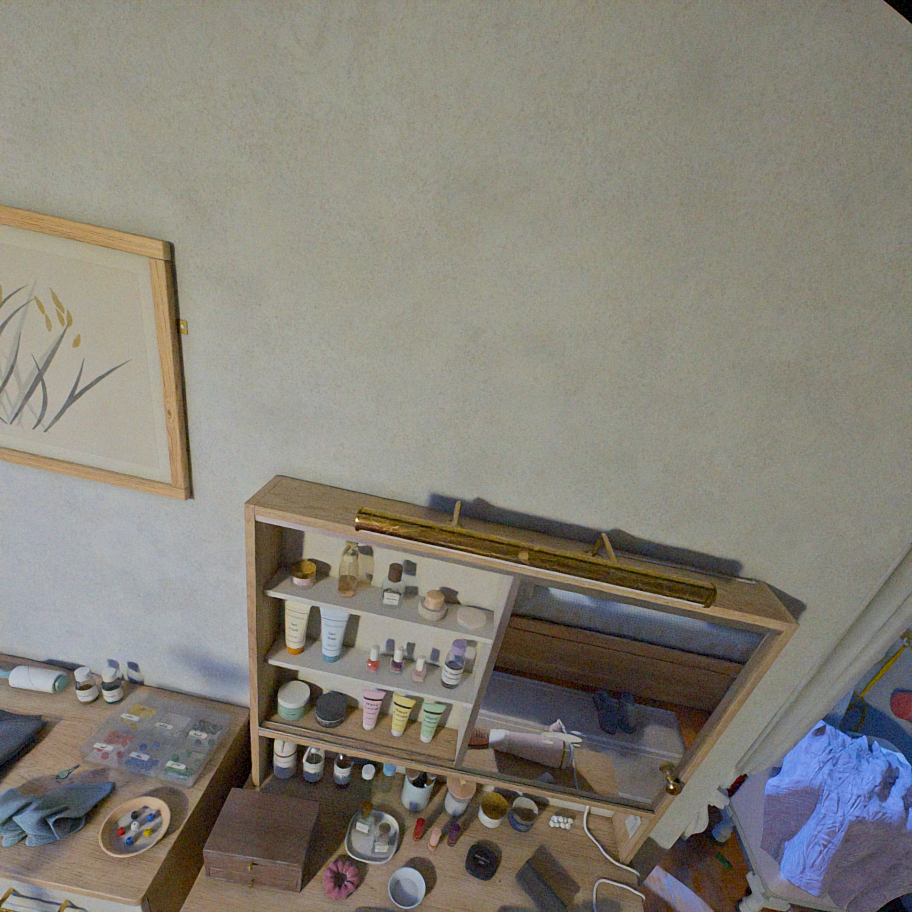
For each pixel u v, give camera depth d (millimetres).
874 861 1550
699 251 692
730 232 677
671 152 642
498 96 633
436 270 739
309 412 871
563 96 626
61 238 762
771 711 1101
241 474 946
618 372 783
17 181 739
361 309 778
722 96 610
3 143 716
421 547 824
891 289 689
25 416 920
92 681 1254
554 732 1022
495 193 684
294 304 784
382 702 1195
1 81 678
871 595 1047
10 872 883
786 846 1725
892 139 611
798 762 1689
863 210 650
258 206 722
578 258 712
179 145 695
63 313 818
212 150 694
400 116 653
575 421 829
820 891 1581
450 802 1232
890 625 1072
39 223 745
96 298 801
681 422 811
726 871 2050
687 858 2068
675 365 769
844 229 662
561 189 674
